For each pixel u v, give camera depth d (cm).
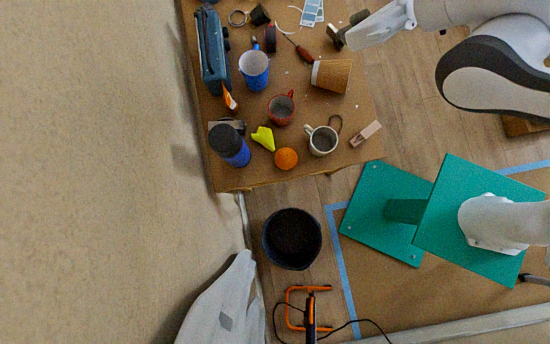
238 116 87.5
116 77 43.7
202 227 73.0
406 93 163.5
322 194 158.4
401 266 151.6
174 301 47.7
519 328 132.4
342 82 78.8
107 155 36.9
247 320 76.3
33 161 25.2
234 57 90.0
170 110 66.7
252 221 158.3
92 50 38.5
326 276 152.8
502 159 156.4
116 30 47.1
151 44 63.0
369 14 52.4
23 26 27.3
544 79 29.9
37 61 28.1
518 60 31.2
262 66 84.3
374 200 155.4
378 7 171.0
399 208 136.0
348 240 154.5
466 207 86.5
